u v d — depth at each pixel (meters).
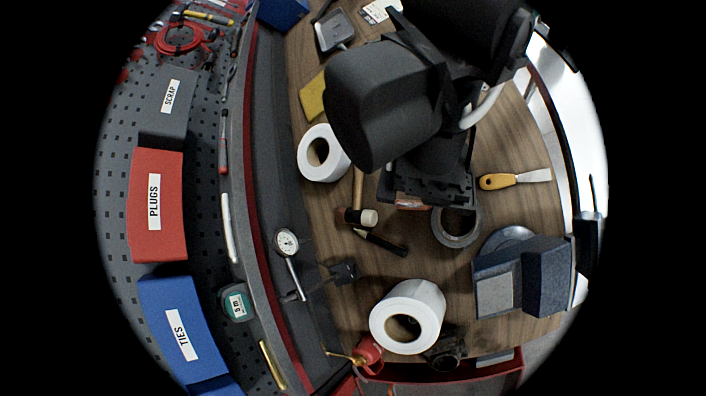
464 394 0.389
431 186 0.184
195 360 0.113
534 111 0.827
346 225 0.528
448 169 0.177
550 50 0.196
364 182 0.506
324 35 0.604
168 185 0.173
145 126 0.146
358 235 0.508
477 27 0.054
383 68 0.076
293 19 0.718
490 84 0.078
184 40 0.303
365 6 0.527
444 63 0.069
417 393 0.507
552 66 0.207
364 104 0.077
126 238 0.162
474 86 0.099
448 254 0.386
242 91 0.367
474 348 0.309
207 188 0.353
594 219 0.105
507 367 0.229
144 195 0.139
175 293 0.140
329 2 0.597
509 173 0.320
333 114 0.115
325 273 0.560
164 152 0.173
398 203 0.352
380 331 0.346
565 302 0.112
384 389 0.527
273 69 0.664
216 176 0.380
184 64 0.316
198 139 0.352
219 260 0.329
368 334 0.464
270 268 0.466
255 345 0.306
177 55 0.256
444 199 0.175
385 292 0.458
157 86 0.159
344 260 0.527
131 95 0.182
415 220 0.432
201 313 0.157
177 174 0.188
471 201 0.182
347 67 0.079
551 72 0.214
